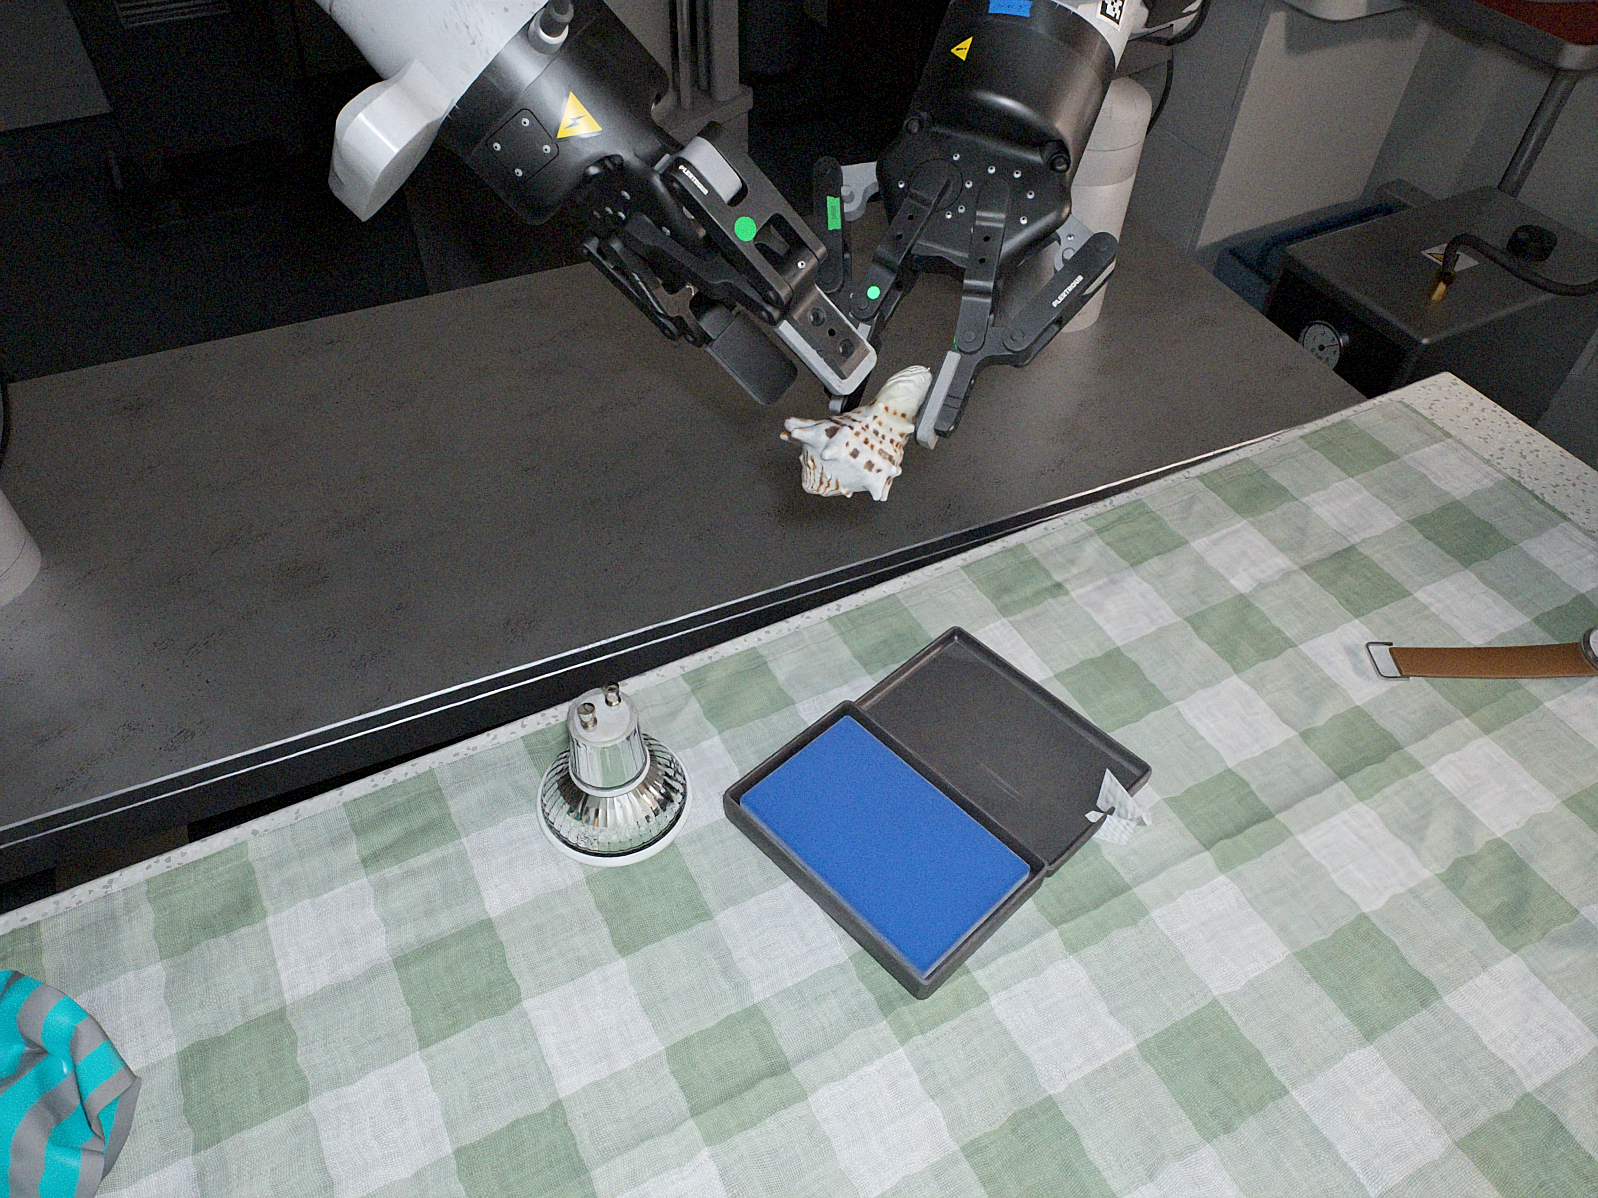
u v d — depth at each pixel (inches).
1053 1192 14.85
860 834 17.69
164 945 16.88
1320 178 61.31
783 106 115.42
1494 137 61.28
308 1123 15.23
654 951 16.95
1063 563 22.54
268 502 34.48
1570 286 48.03
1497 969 17.03
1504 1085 15.88
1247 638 21.31
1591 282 47.79
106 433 36.48
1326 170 61.09
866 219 46.33
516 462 35.91
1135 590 22.08
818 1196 14.76
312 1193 14.66
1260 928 17.40
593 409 37.77
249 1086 15.53
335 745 29.62
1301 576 22.42
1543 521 23.65
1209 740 19.72
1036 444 36.98
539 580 32.52
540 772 19.03
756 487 35.34
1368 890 17.87
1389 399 26.39
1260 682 20.61
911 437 37.10
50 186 101.96
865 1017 16.33
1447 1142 15.36
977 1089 15.71
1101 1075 15.87
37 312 88.92
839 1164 15.03
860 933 16.71
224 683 29.84
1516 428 25.76
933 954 16.39
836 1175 14.94
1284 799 18.95
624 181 15.89
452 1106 15.41
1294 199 61.47
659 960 16.85
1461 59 61.47
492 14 14.67
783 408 37.99
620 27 15.76
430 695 29.73
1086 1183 14.93
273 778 29.52
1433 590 22.26
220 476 35.22
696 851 18.08
